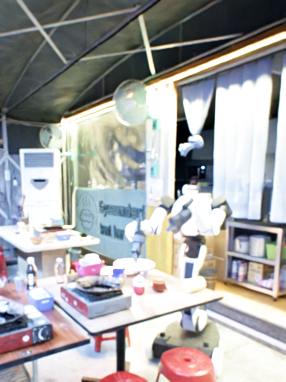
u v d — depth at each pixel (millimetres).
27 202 5506
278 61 2985
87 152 6341
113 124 6326
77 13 3093
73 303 1806
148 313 1755
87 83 4928
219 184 3312
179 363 1809
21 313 1486
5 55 3782
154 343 2599
